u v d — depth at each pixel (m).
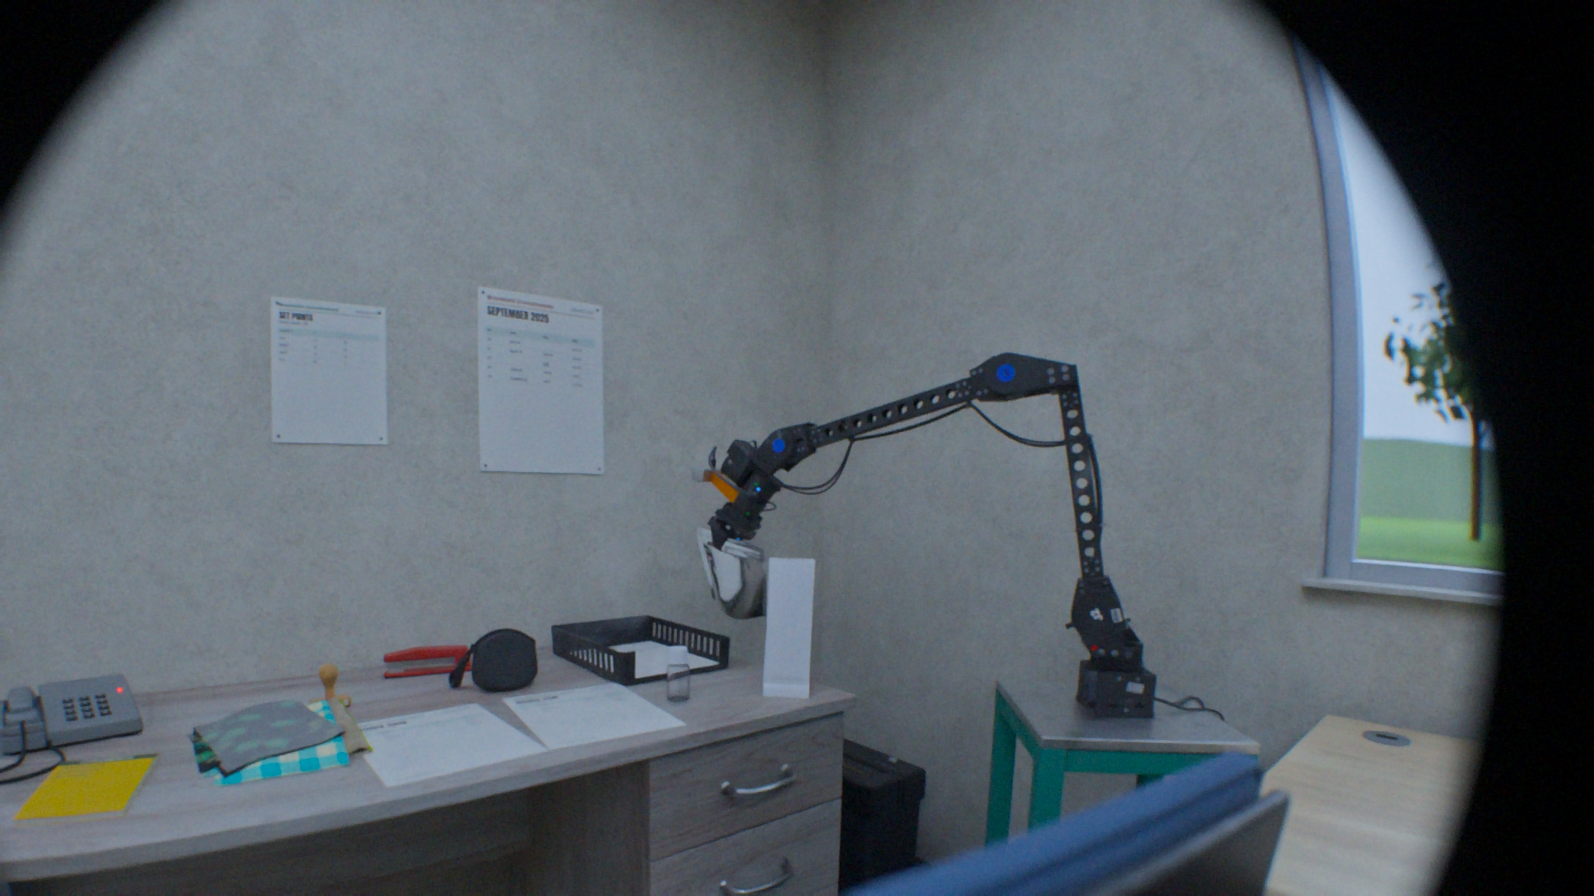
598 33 1.549
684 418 1.790
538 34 1.467
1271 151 1.078
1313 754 0.872
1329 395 1.087
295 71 1.199
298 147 1.225
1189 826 0.427
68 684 0.995
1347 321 1.065
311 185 1.248
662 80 1.661
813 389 2.040
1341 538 1.108
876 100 1.826
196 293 1.158
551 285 1.553
